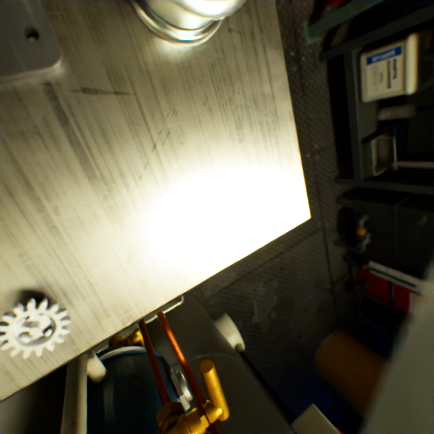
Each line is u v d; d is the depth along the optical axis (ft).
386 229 4.580
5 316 0.442
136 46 0.492
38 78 0.434
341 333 6.304
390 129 4.501
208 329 2.327
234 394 1.622
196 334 2.157
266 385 2.133
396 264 4.704
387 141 4.443
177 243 0.625
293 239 4.995
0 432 1.455
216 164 0.627
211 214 0.652
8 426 1.529
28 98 0.434
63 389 2.322
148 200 0.568
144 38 0.495
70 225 0.507
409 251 4.377
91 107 0.480
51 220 0.489
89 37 0.455
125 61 0.489
